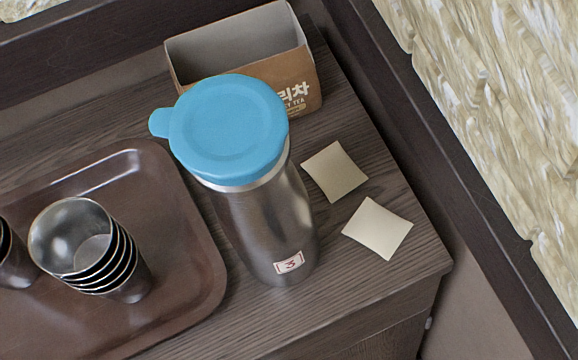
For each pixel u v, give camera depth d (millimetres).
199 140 397
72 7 590
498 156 477
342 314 608
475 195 523
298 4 736
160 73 697
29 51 600
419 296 710
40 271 625
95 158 641
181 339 603
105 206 645
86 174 642
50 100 691
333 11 655
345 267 623
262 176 410
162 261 625
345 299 612
